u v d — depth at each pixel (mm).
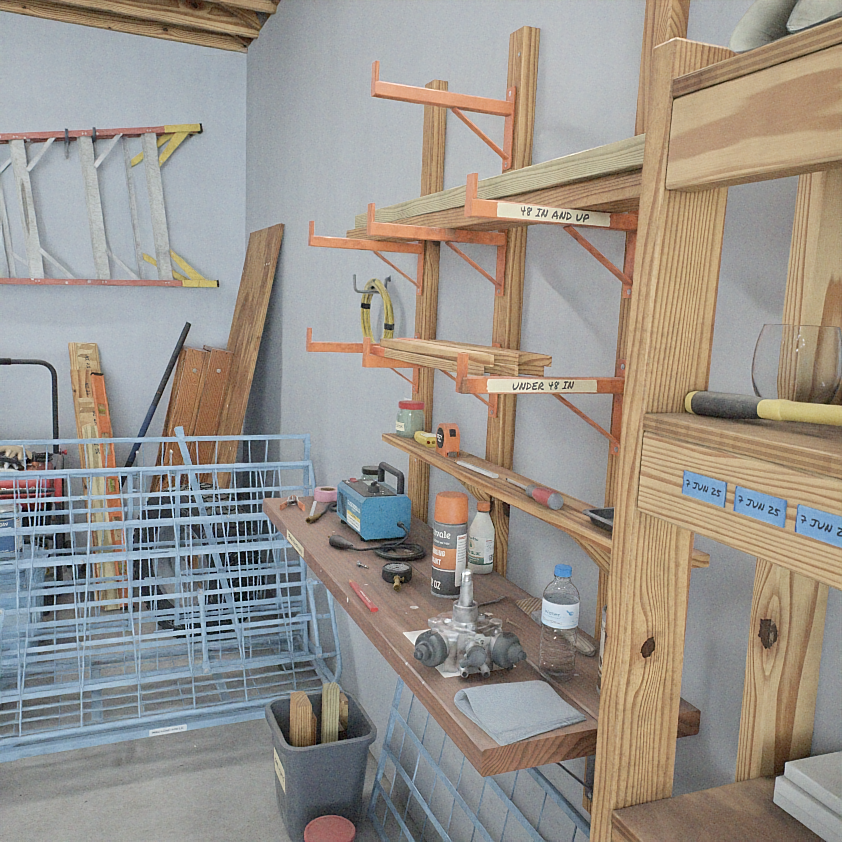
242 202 4542
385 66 2470
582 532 1268
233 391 4002
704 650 1239
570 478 1568
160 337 4481
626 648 917
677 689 956
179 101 4343
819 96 668
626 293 1329
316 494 2308
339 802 2231
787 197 1084
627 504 903
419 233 1631
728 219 1181
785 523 704
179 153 4380
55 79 4112
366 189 2650
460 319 2011
